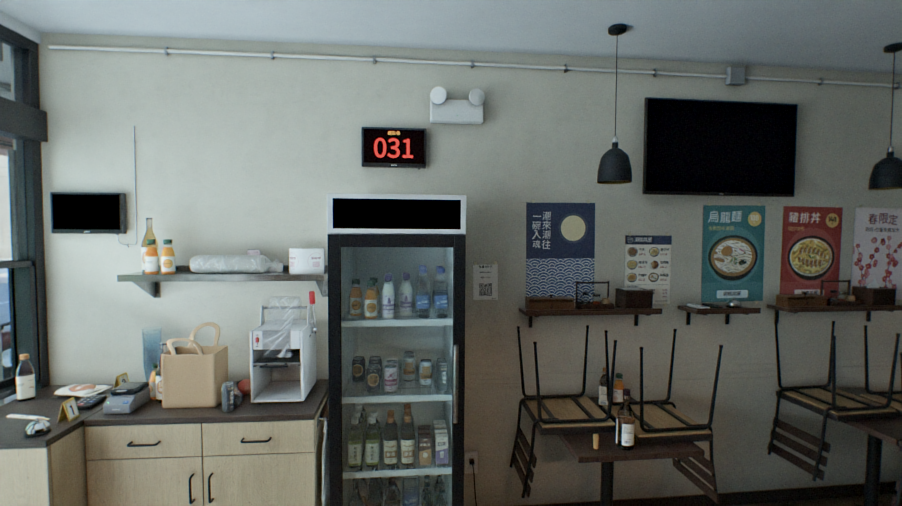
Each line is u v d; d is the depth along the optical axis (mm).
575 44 2457
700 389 2792
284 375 2436
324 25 2250
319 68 2468
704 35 2328
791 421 2869
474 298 2616
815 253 2827
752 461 2854
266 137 2457
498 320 2639
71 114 2350
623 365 2732
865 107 2818
